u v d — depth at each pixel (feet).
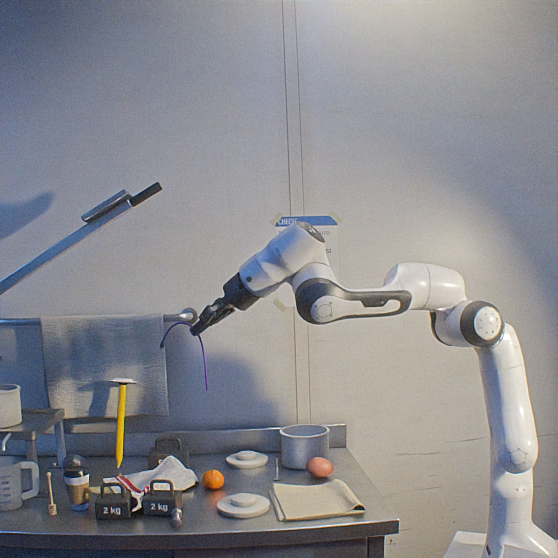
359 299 3.761
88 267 5.994
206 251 6.095
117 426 5.474
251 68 6.153
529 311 6.377
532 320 6.380
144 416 6.023
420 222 6.281
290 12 6.194
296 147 6.182
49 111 5.972
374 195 6.243
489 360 4.188
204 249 6.093
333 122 6.217
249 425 6.110
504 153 6.375
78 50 6.002
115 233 6.020
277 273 3.833
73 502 4.283
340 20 6.239
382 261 6.242
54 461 5.633
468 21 6.365
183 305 6.070
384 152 6.258
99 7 6.024
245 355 6.115
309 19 6.211
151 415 5.797
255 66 6.156
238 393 6.105
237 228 6.123
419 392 6.261
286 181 6.169
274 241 3.828
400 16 6.297
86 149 6.003
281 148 6.169
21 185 5.941
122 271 6.022
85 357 5.744
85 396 5.749
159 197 6.061
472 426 6.308
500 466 3.989
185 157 6.087
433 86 6.315
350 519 4.088
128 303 6.024
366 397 6.213
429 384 6.271
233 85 6.135
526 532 4.066
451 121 6.327
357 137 6.236
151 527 4.015
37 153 5.958
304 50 6.202
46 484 4.906
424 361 6.269
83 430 5.968
